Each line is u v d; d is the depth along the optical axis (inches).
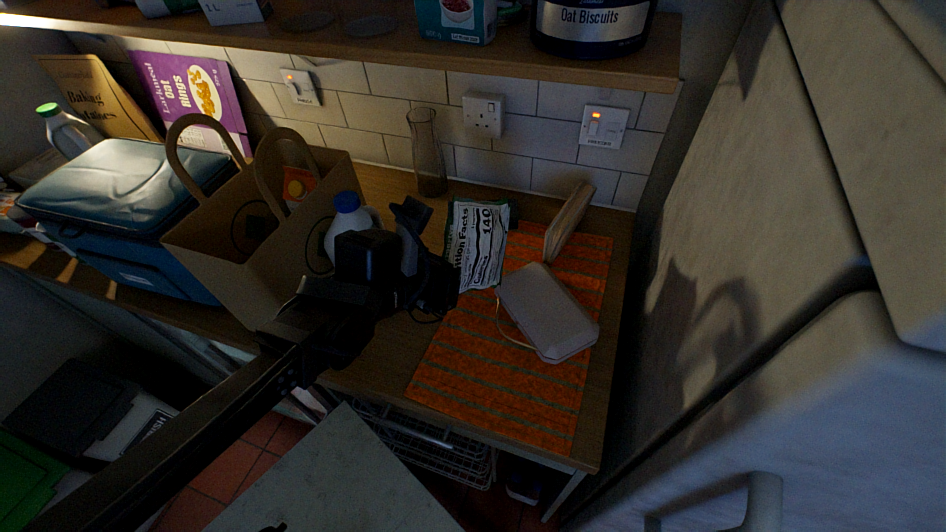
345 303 16.54
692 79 26.16
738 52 21.10
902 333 6.79
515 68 20.56
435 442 27.33
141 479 9.21
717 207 18.23
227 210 25.42
